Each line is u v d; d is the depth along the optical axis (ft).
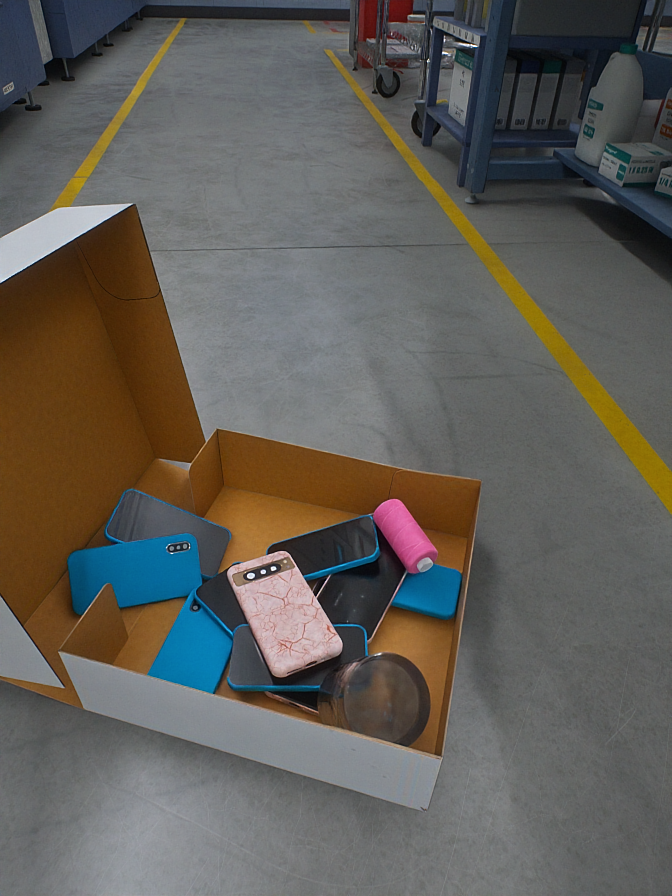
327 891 1.729
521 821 1.880
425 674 2.244
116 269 2.397
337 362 3.892
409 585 2.464
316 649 2.124
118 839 1.815
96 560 2.360
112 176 6.731
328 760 1.851
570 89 6.725
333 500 2.846
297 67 12.716
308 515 2.847
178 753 2.010
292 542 2.626
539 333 4.244
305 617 2.240
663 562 2.689
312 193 6.458
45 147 7.559
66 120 8.659
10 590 2.203
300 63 13.132
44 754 1.996
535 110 6.829
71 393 2.431
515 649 2.338
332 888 1.735
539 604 2.501
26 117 8.736
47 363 2.300
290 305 4.478
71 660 1.905
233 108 9.540
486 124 5.802
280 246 5.328
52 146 7.602
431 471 3.113
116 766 1.973
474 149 6.019
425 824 1.867
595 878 1.770
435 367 3.876
